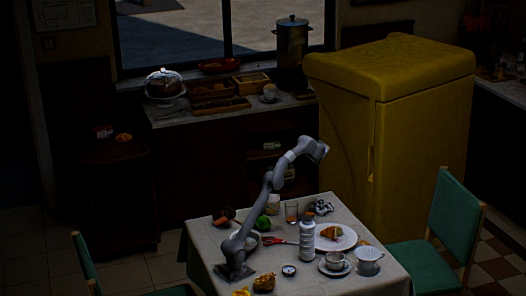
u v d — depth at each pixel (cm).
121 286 400.8
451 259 418.6
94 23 435.9
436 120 384.8
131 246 420.3
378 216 380.9
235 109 433.3
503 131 443.0
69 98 450.4
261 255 298.7
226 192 454.0
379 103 353.3
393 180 377.8
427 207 407.9
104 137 430.2
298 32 444.9
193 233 316.5
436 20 528.4
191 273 316.7
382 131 358.7
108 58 447.5
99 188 485.1
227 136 436.9
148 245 441.6
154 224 422.1
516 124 428.9
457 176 417.6
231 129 435.8
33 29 424.8
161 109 437.6
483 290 388.6
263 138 469.6
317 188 484.6
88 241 447.2
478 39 514.4
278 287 276.9
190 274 317.9
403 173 381.5
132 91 464.0
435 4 522.0
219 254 300.1
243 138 441.6
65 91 447.5
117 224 443.0
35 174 540.4
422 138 382.0
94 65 447.3
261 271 287.5
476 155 477.0
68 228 462.8
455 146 405.4
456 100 390.8
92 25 435.9
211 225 322.9
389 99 353.0
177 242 444.3
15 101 618.8
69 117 455.7
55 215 479.5
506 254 421.6
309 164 503.9
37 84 438.8
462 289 320.9
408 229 402.9
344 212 331.3
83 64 443.2
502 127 443.3
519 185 435.7
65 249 438.6
